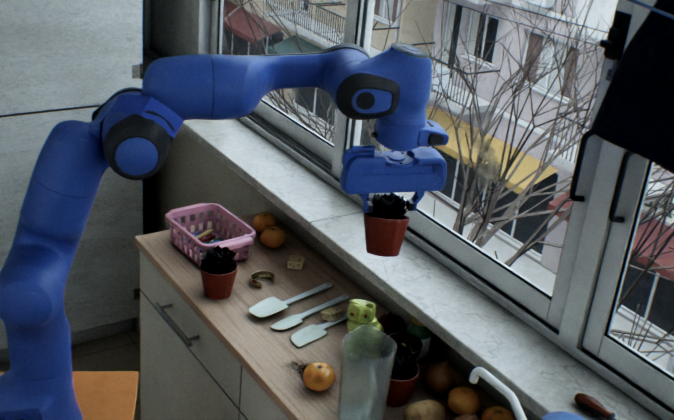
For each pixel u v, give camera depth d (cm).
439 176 169.8
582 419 138.5
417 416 173.3
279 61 160.3
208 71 147.5
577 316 174.5
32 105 277.5
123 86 291.5
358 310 188.7
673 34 121.5
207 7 292.4
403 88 156.5
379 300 218.7
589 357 173.7
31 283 150.5
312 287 222.0
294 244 241.6
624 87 128.5
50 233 153.2
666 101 124.2
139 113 144.6
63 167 148.3
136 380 190.6
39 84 276.0
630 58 127.5
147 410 256.0
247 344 197.3
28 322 151.9
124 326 336.2
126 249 317.3
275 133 267.0
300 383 186.3
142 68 291.8
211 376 212.2
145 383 253.4
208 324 205.5
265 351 195.5
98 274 315.1
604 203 164.2
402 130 160.2
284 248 239.0
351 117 157.2
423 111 161.0
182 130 301.2
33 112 279.9
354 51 162.4
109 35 281.9
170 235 239.7
